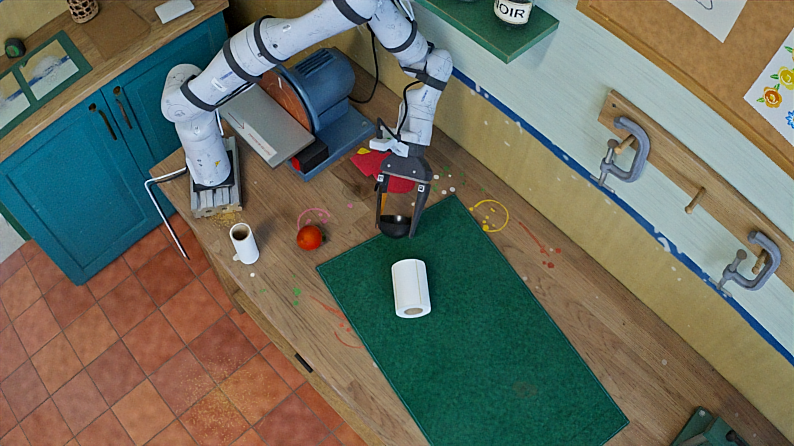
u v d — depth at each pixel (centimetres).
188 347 213.4
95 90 162.4
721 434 98.1
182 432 196.3
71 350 208.3
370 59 162.4
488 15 102.4
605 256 135.8
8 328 210.1
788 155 78.9
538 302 132.9
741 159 89.0
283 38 101.7
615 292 135.1
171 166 148.6
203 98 112.5
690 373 124.7
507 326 129.8
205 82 109.7
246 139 136.9
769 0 66.8
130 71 170.6
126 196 206.3
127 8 177.0
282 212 142.9
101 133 177.3
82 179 183.0
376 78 158.6
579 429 117.9
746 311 107.3
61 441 188.9
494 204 146.2
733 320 111.9
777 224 89.6
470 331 129.0
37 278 223.0
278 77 134.0
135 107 182.9
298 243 133.0
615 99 102.1
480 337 128.3
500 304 132.4
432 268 136.4
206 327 217.8
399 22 110.5
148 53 169.6
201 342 214.5
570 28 102.5
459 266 136.8
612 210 124.2
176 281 226.7
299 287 133.3
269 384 208.0
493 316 130.9
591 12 93.6
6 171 153.9
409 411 119.5
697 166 95.6
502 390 122.3
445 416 119.2
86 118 169.1
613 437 117.3
